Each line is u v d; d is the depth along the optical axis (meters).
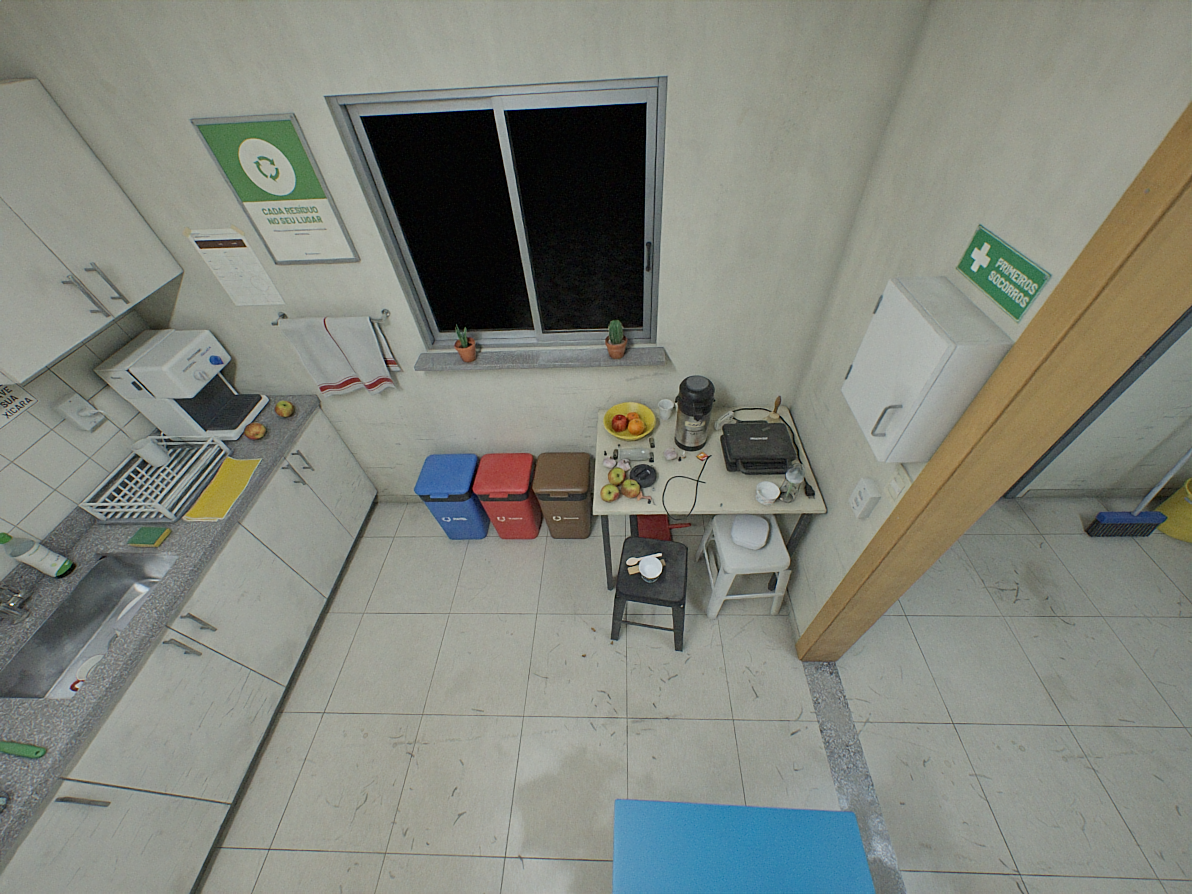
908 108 1.217
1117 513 2.319
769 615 2.190
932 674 1.977
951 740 1.810
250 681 1.776
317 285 1.737
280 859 1.660
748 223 1.531
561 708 1.956
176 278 1.731
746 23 1.169
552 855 1.631
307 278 1.717
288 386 2.117
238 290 1.760
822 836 0.884
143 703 1.386
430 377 2.055
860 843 0.875
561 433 2.302
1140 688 1.902
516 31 1.191
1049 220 0.818
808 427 1.923
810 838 0.883
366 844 1.677
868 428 1.202
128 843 1.339
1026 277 0.864
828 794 1.712
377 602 2.335
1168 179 0.628
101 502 1.697
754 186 1.447
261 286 1.745
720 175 1.427
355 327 1.778
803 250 1.593
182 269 1.703
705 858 0.871
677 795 1.732
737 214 1.510
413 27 1.190
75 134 1.372
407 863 1.635
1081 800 1.665
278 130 1.358
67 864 1.194
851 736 1.835
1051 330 0.805
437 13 1.170
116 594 1.639
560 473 2.237
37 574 1.510
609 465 1.884
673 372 2.000
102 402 1.717
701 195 1.470
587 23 1.176
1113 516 2.304
